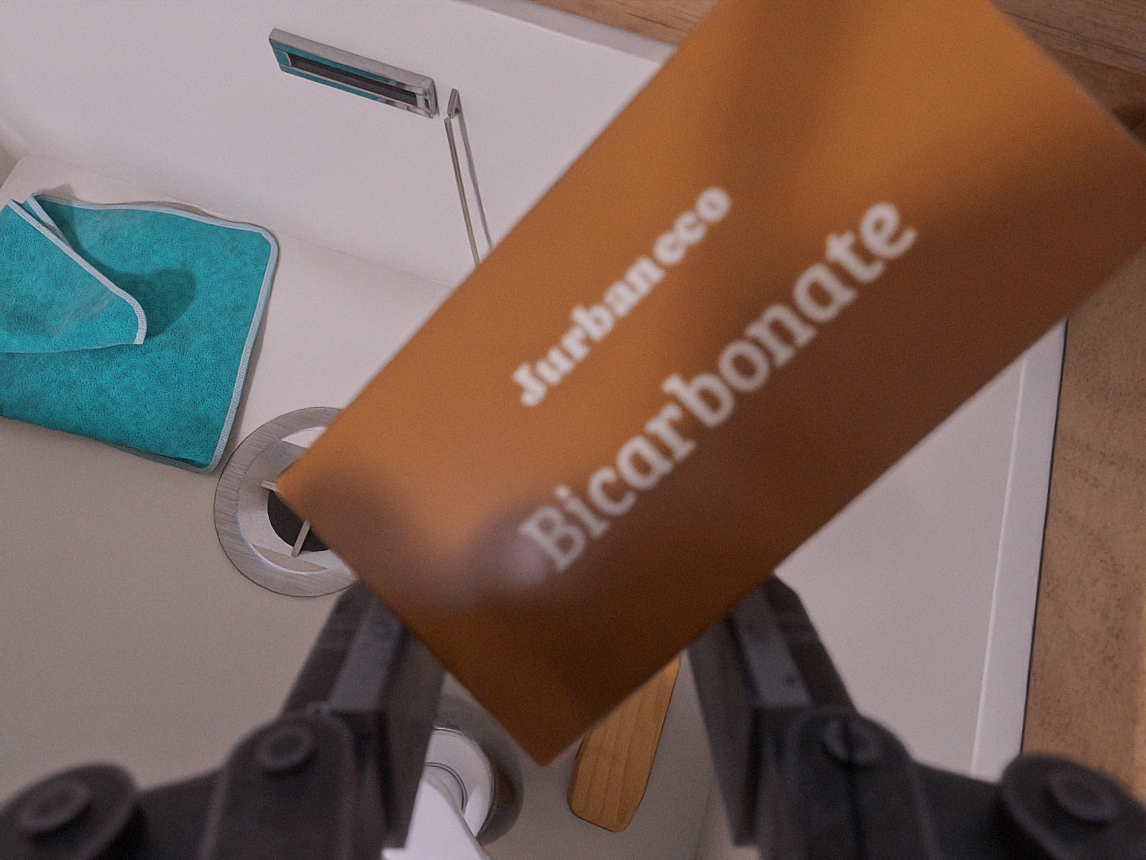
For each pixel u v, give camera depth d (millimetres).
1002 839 65
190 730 380
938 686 222
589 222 80
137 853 65
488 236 393
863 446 78
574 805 352
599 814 351
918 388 77
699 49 77
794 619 97
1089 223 73
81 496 410
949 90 73
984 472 234
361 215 414
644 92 78
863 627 280
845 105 75
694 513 82
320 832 62
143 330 408
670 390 81
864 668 269
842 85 75
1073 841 61
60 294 424
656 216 79
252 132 369
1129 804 64
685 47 77
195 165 418
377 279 462
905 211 75
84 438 419
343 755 69
